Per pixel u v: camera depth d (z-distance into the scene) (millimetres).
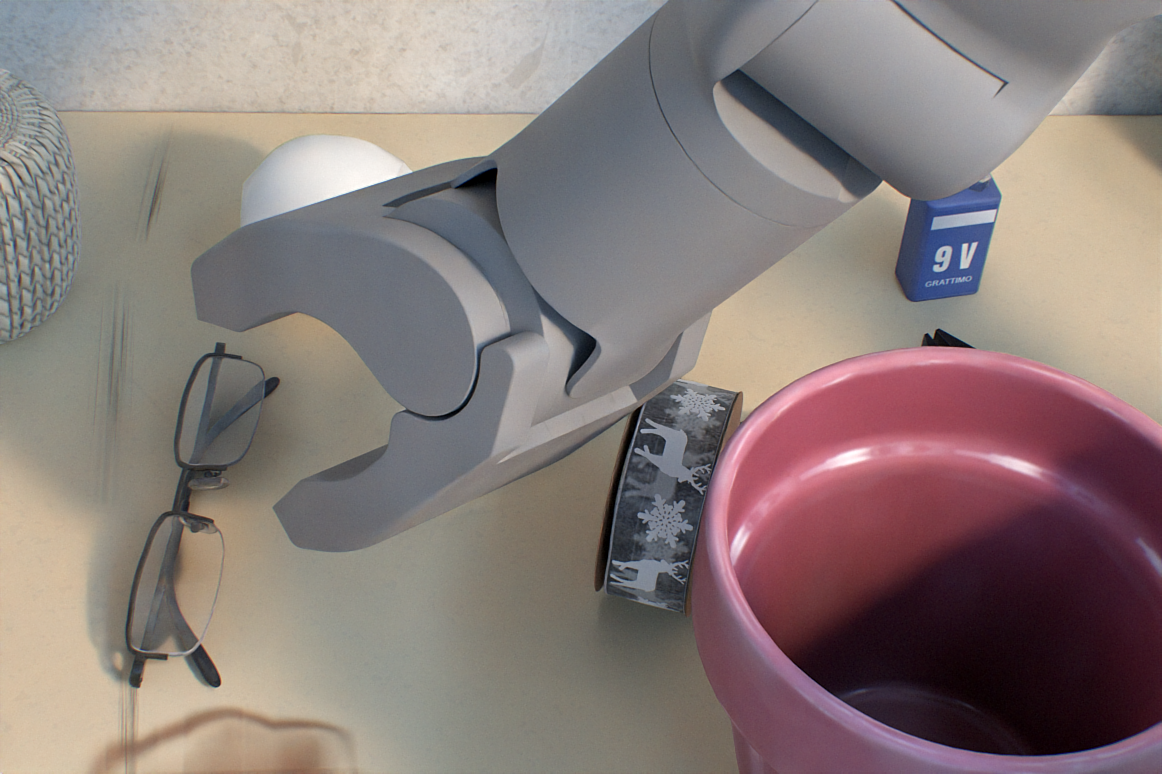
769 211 616
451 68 968
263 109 975
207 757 773
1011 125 582
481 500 848
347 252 685
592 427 730
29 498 835
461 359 668
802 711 649
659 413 786
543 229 649
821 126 599
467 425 673
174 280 906
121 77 960
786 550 743
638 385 728
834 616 773
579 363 679
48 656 794
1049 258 946
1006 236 952
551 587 826
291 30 950
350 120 969
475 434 672
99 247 914
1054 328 921
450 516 843
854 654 785
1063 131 994
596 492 854
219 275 732
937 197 602
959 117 581
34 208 844
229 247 724
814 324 914
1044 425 736
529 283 663
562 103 652
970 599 773
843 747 646
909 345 910
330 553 829
